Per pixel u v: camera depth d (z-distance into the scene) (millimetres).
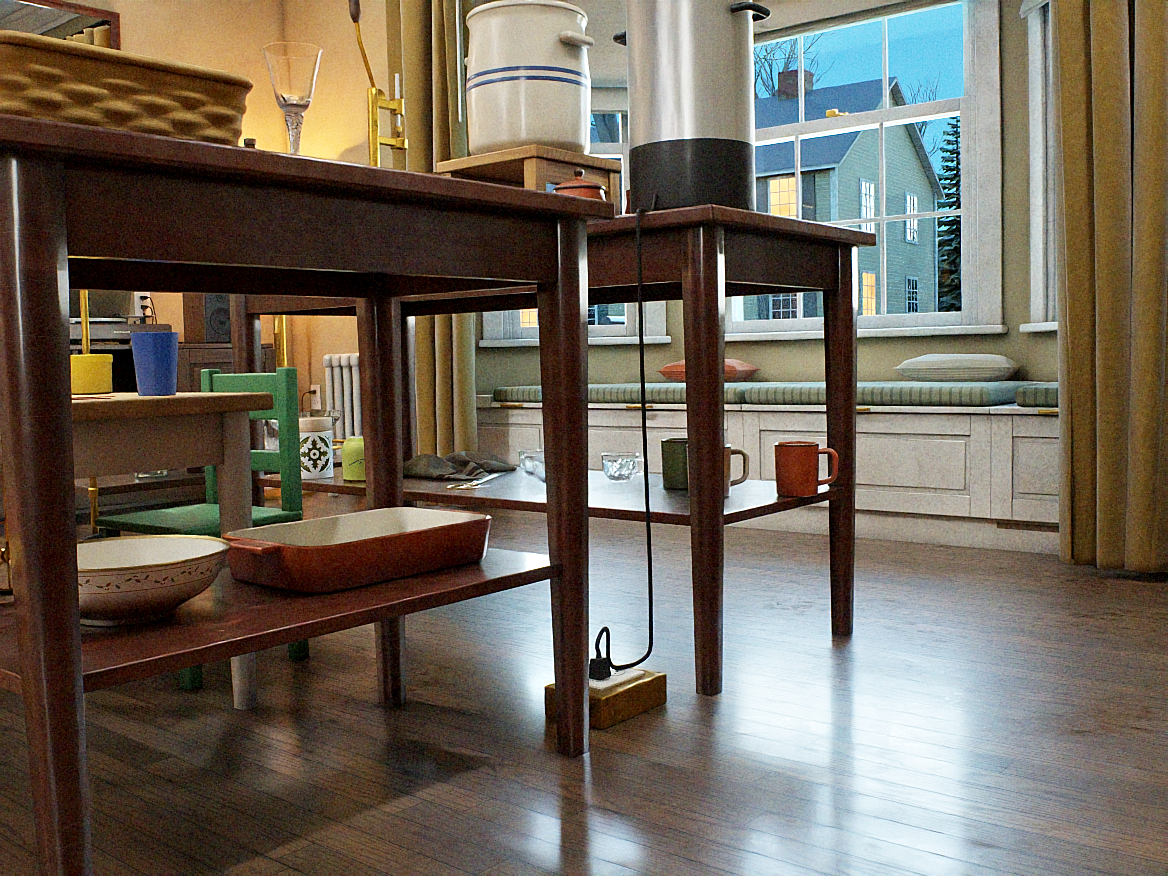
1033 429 3057
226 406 1752
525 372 4526
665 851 1273
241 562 1456
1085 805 1361
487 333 4483
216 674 2051
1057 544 3055
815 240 2075
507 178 2267
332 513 4272
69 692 1012
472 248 1404
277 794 1466
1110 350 2663
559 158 2076
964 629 2260
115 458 1658
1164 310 2598
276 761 1591
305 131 5072
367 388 1805
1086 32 2688
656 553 3241
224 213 1131
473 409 4179
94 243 1025
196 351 4331
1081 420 2743
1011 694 1820
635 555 3216
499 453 4350
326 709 1831
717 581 1857
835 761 1544
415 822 1370
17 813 1406
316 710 1827
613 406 3964
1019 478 3093
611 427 4000
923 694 1836
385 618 1324
